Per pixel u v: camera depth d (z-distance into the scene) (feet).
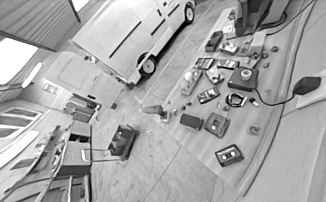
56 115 12.015
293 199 0.335
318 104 0.423
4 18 4.701
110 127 9.340
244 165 0.897
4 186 4.604
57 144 8.190
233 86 1.358
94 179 6.756
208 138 1.285
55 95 12.330
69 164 6.376
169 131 1.733
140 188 4.201
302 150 0.393
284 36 1.206
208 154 1.182
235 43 1.787
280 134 0.665
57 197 5.173
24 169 5.356
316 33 0.712
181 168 3.681
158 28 7.583
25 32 5.892
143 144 5.571
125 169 5.394
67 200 4.654
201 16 9.727
